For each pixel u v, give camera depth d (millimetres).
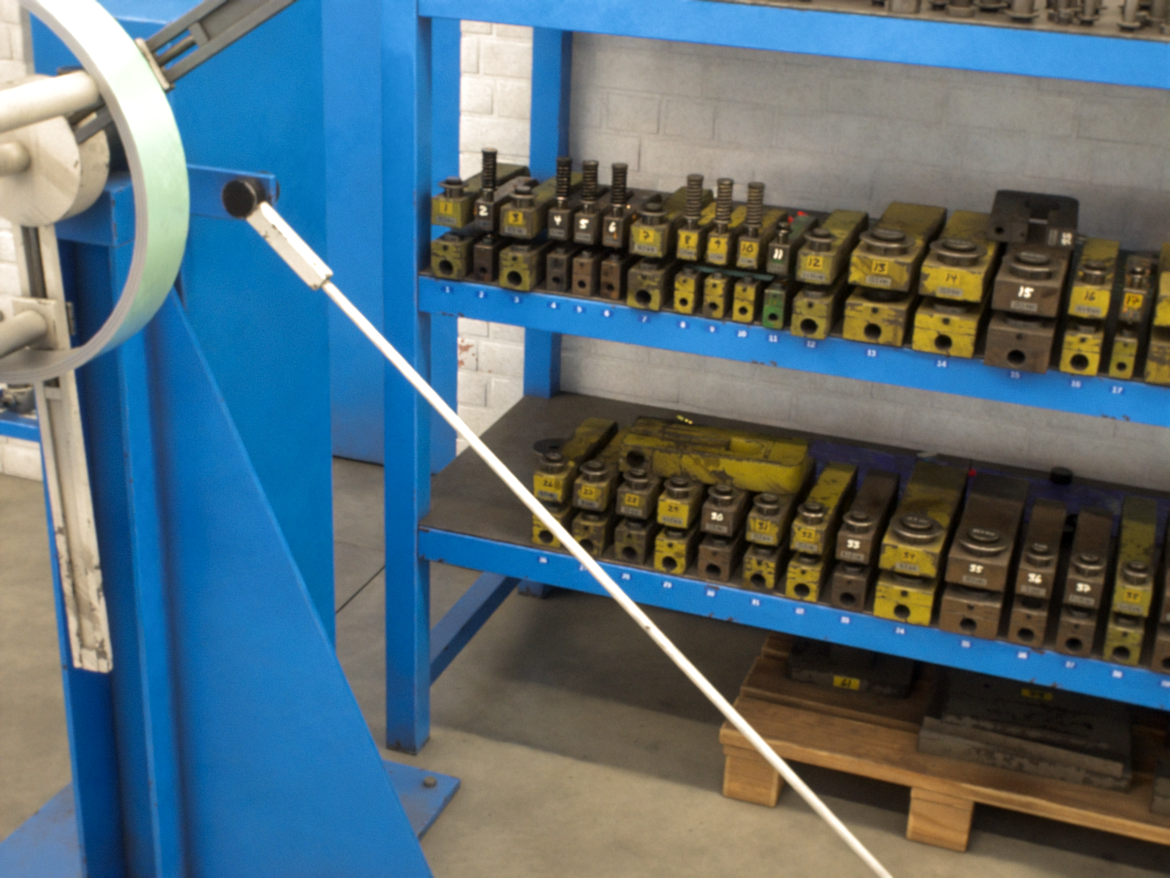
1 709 2963
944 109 2867
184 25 1753
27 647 3166
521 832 2691
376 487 3915
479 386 3376
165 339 2079
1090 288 2189
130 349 2041
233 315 2207
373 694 3062
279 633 2189
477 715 3011
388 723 2875
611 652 3243
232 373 2230
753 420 3201
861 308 2307
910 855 2678
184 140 2024
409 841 2244
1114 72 2097
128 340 2033
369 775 2225
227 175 1962
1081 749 2640
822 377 3118
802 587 2544
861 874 2627
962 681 2783
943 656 2474
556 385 3280
